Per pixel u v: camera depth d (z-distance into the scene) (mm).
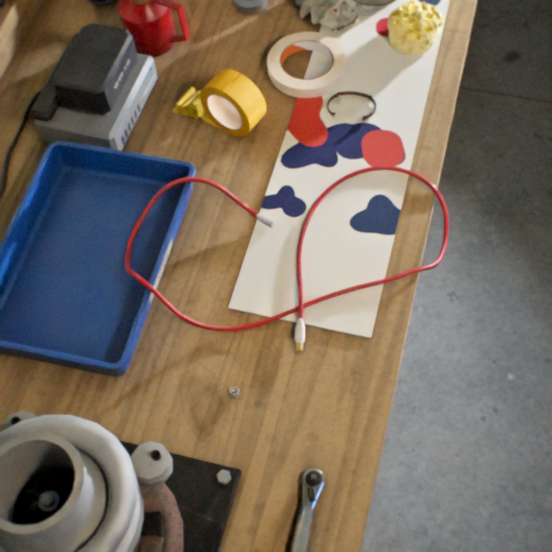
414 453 1889
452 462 1875
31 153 1245
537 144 2308
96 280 1128
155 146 1242
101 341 1082
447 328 2040
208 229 1165
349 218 1161
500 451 1883
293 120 1252
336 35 1336
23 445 747
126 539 778
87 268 1138
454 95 1268
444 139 1227
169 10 1292
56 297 1117
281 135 1243
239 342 1076
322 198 1174
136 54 1230
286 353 1066
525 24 2536
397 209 1165
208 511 958
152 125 1263
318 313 1089
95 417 1033
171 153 1234
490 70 2450
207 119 1263
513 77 2433
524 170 2266
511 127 2341
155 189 1199
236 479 975
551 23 2534
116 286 1122
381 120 1245
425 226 1153
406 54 1309
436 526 1807
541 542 1781
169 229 1113
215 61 1323
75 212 1185
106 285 1123
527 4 2578
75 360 1023
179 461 989
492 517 1811
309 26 1353
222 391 1044
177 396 1043
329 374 1049
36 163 1235
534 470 1858
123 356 1023
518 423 1914
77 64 1177
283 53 1300
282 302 1099
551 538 1784
